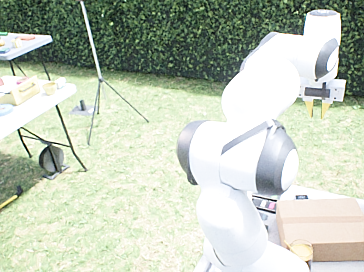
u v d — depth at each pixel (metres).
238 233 0.637
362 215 1.265
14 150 3.464
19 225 2.600
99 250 2.339
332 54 0.866
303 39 0.881
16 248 2.418
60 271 2.207
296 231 1.233
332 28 0.884
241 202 0.630
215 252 0.785
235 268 0.819
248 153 0.592
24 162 3.253
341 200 1.335
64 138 3.575
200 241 2.325
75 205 2.726
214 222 0.623
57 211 2.689
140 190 2.804
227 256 0.700
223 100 0.655
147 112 3.876
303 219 1.273
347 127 3.280
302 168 2.826
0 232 2.545
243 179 0.602
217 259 0.814
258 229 0.678
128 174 2.961
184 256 2.237
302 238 1.207
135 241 2.375
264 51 0.858
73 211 2.673
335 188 2.624
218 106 3.844
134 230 2.458
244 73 0.657
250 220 0.646
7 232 2.552
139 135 3.474
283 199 1.505
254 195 1.521
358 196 2.535
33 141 3.581
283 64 0.694
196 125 0.662
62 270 2.232
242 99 0.623
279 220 1.326
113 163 3.122
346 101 3.656
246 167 0.592
